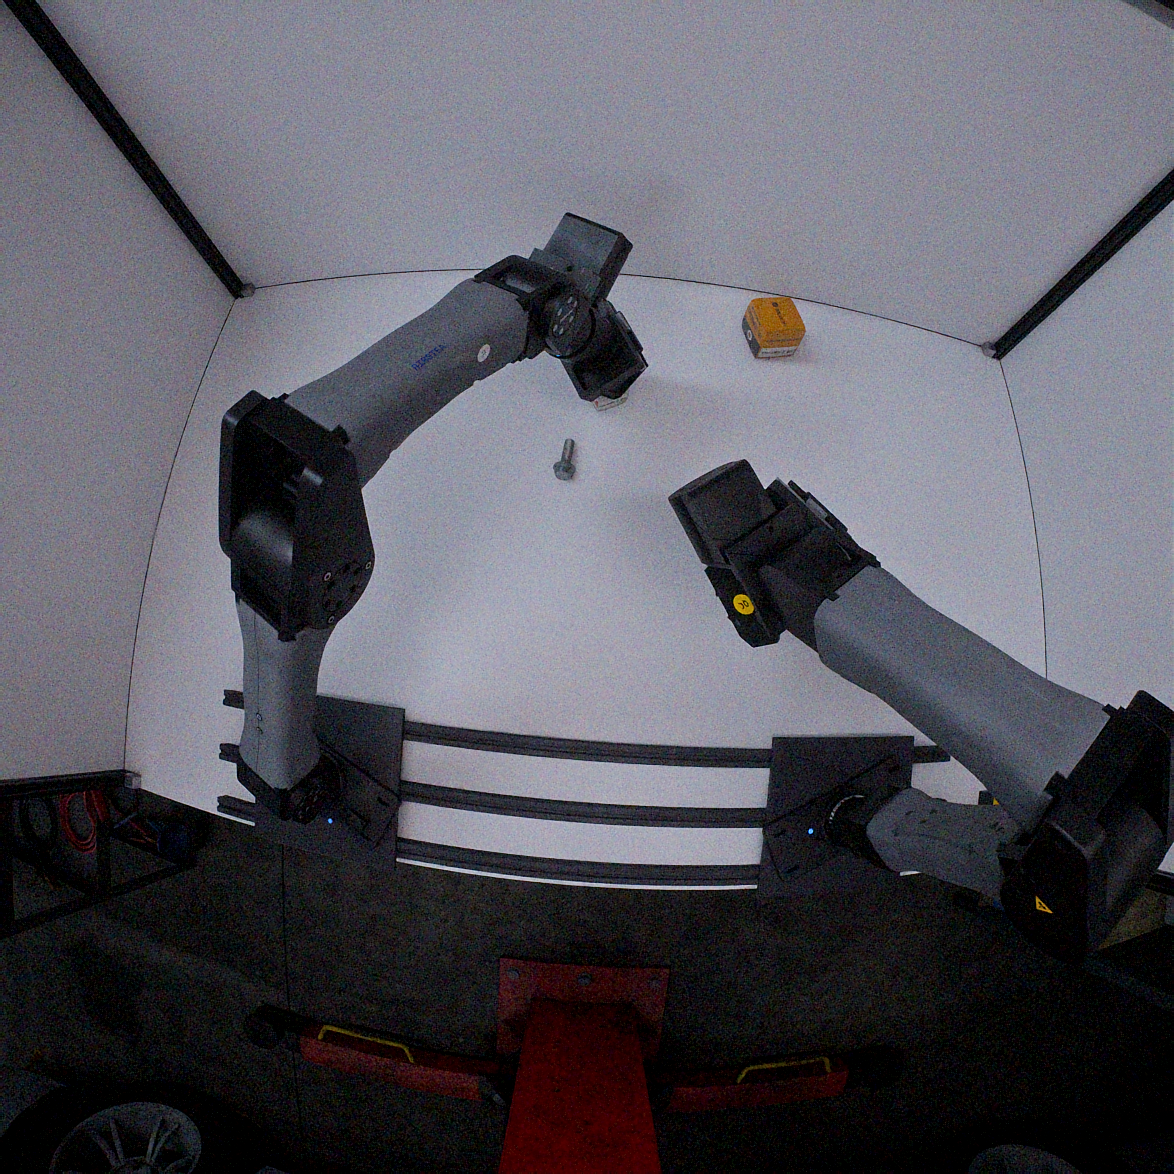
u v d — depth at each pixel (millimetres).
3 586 371
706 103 423
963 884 274
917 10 267
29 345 360
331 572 283
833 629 289
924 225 519
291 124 433
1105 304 459
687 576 624
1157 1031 1058
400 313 704
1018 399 672
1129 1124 964
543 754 561
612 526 636
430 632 608
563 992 1199
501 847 557
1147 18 194
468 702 591
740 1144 1072
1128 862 154
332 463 238
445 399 326
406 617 611
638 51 369
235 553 284
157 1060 1067
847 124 411
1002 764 191
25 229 312
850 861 527
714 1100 1021
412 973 1214
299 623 306
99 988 1114
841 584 302
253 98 387
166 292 557
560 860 548
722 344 694
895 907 1256
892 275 623
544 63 388
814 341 700
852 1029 1166
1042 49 257
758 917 1263
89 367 455
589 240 404
